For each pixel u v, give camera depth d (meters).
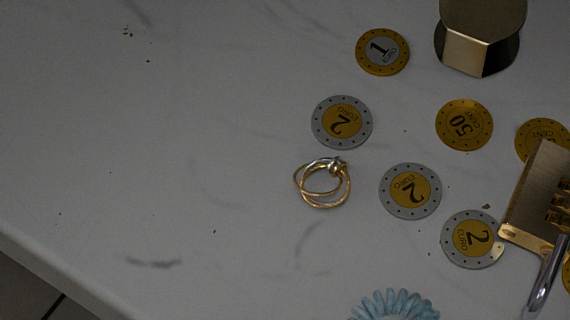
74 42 0.661
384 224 0.621
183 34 0.663
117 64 0.656
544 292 0.577
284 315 0.602
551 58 0.659
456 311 0.604
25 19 0.666
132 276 0.610
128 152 0.636
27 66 0.655
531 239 0.605
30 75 0.653
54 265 0.614
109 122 0.642
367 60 0.655
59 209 0.623
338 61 0.657
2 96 0.648
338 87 0.651
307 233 0.619
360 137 0.637
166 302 0.604
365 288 0.608
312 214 0.623
